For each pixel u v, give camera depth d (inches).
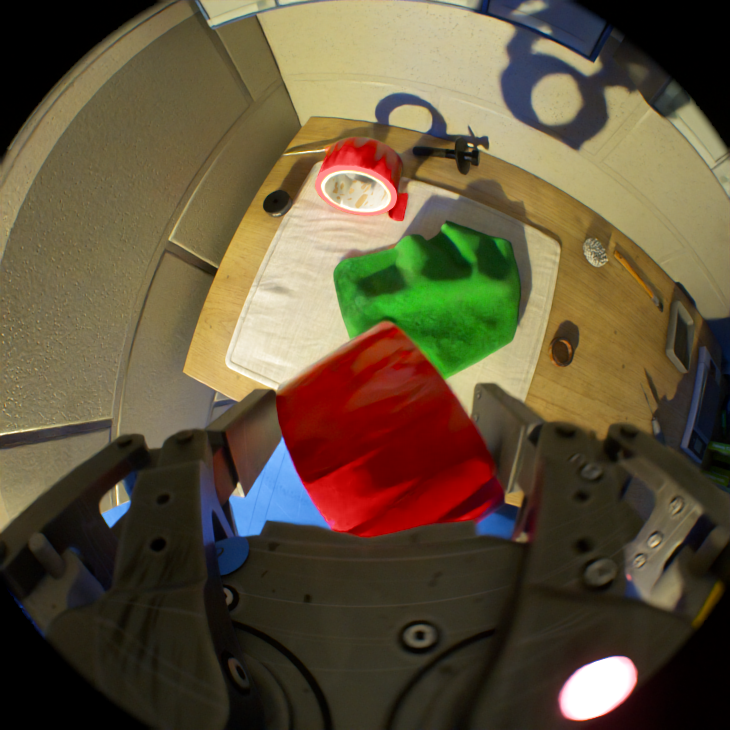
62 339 5.90
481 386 3.40
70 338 6.33
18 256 2.61
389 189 10.02
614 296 11.53
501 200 12.20
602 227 11.56
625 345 11.45
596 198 10.56
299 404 3.29
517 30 3.07
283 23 4.88
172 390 14.46
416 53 6.58
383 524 2.66
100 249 6.47
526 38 3.30
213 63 5.19
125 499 11.11
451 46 5.52
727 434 10.29
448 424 2.74
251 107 9.58
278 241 13.03
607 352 11.59
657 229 8.64
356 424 2.90
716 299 7.52
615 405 11.49
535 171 11.72
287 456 49.28
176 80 4.49
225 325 13.34
